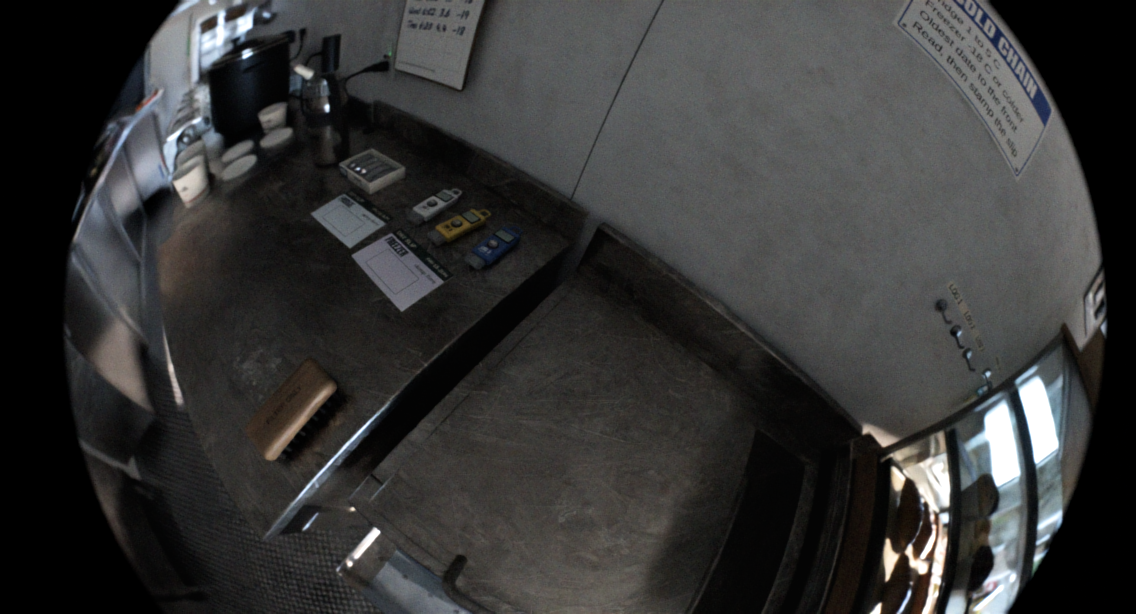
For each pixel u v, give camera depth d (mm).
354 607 542
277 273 289
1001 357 179
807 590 279
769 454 486
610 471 335
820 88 205
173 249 204
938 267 223
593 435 354
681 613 246
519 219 487
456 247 414
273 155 413
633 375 420
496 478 292
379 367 290
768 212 331
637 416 387
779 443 456
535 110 393
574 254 541
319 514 244
